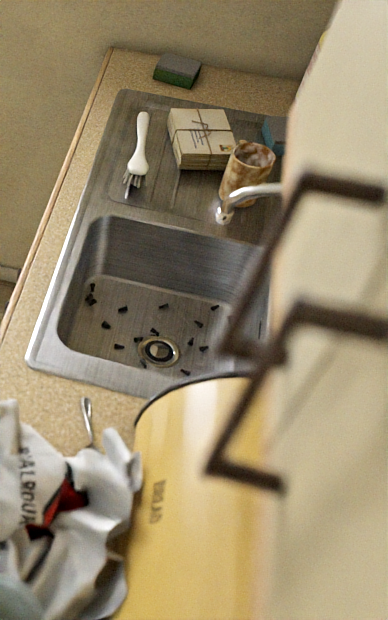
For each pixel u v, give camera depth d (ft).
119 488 3.136
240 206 4.924
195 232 4.754
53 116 6.722
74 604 3.057
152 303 5.025
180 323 4.925
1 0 6.103
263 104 5.711
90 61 6.265
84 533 3.183
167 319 4.940
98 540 3.105
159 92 5.744
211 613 2.674
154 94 5.699
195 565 2.819
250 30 5.770
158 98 5.675
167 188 5.042
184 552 2.881
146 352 4.746
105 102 5.620
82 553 3.148
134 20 5.935
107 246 4.985
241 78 5.924
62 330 4.448
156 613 2.797
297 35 5.714
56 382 3.928
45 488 3.134
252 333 4.538
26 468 3.140
